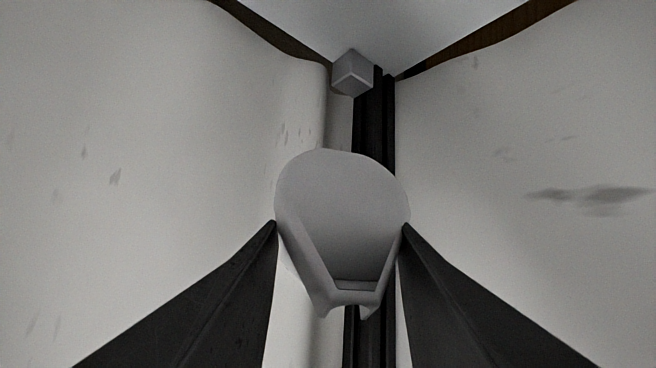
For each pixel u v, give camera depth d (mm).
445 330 60
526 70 201
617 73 161
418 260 76
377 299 75
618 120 156
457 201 209
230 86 202
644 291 134
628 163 149
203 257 169
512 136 198
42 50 146
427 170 233
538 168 181
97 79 162
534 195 180
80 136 153
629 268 140
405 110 264
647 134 146
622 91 157
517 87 204
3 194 129
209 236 173
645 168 144
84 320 139
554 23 192
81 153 153
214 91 193
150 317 53
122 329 143
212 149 184
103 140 159
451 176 217
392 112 257
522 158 190
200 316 53
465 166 212
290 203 89
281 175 97
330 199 94
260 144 214
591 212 155
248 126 208
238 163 196
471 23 207
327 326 240
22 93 138
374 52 242
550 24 194
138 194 159
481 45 793
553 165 175
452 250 203
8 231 129
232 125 198
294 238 84
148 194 161
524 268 174
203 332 50
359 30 220
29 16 145
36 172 138
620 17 165
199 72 188
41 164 140
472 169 209
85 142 154
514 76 207
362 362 191
